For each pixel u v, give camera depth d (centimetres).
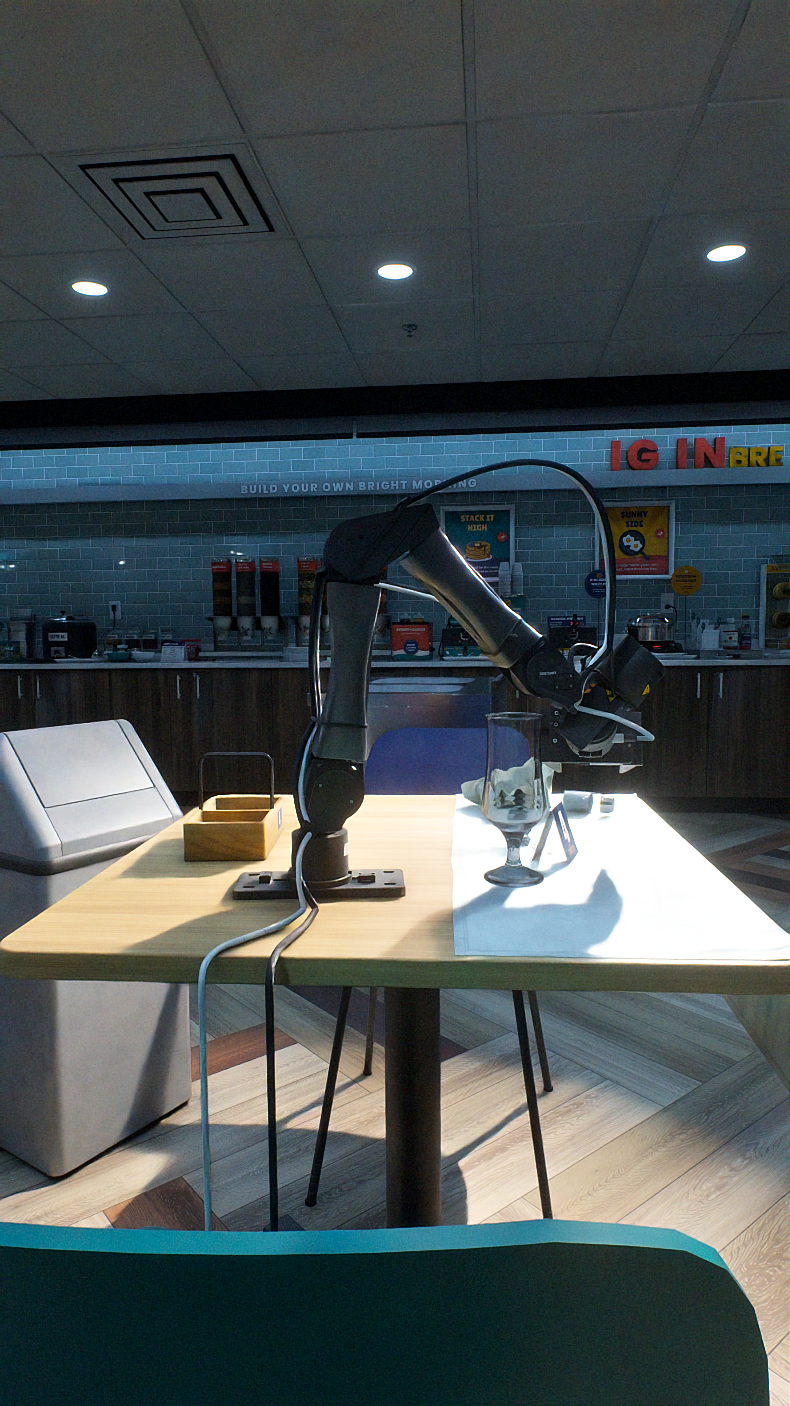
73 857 159.0
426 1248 30.5
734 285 339.7
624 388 462.0
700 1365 33.6
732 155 246.3
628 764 106.1
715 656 479.0
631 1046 210.9
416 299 352.6
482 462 541.8
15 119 226.8
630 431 530.7
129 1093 172.5
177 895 93.8
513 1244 30.7
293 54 201.3
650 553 534.1
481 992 243.2
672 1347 33.1
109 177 253.0
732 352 422.4
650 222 286.5
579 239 298.4
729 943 77.7
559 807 108.1
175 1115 182.6
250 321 374.0
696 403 459.8
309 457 553.3
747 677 463.7
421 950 76.9
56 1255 30.8
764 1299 131.1
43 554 578.0
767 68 208.1
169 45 197.9
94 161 245.8
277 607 536.4
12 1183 160.5
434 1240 30.8
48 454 572.0
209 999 240.3
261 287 337.4
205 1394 32.5
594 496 92.2
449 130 232.6
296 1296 31.0
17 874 158.9
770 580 520.6
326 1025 223.7
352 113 224.5
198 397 487.4
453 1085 193.6
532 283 335.8
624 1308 32.2
